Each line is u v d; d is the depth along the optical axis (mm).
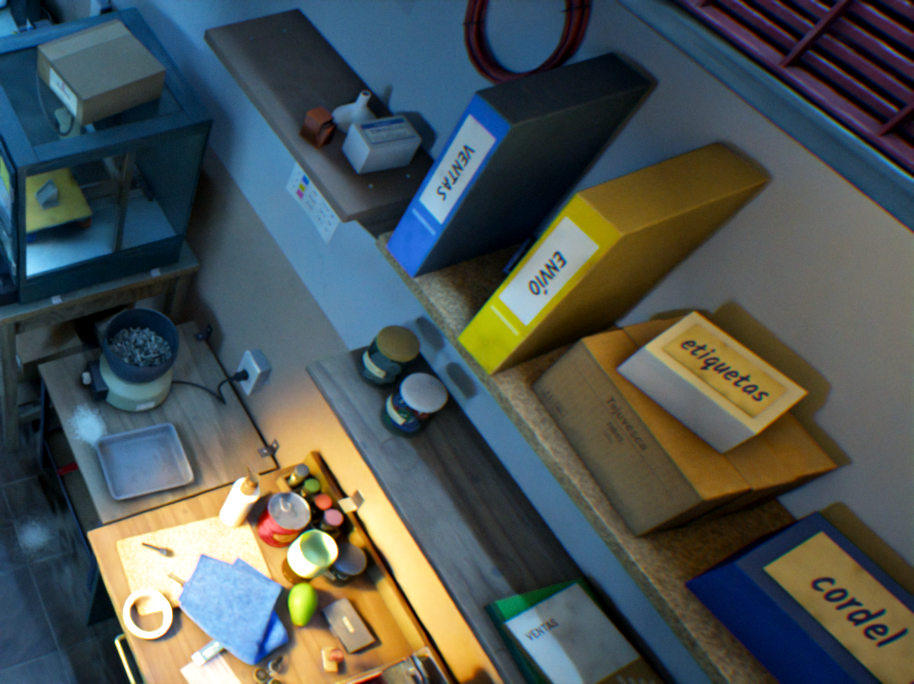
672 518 789
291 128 1252
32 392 2583
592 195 761
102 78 1666
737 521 845
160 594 1648
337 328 1593
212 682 1578
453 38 1110
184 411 2098
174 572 1698
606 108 854
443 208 943
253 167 1735
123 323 2054
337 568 1612
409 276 1041
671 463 776
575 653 1060
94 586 2072
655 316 936
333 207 1177
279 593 1644
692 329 799
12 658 2363
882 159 455
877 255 716
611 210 750
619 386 819
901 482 747
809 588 735
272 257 1764
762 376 768
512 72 1032
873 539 782
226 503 1705
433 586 1522
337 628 1615
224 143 1831
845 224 733
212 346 2225
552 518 1181
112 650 2369
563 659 1056
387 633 1622
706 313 878
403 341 1261
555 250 807
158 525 1760
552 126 845
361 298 1487
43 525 2587
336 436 1713
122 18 1891
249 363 1937
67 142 1662
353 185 1182
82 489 2418
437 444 1267
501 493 1219
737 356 781
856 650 705
